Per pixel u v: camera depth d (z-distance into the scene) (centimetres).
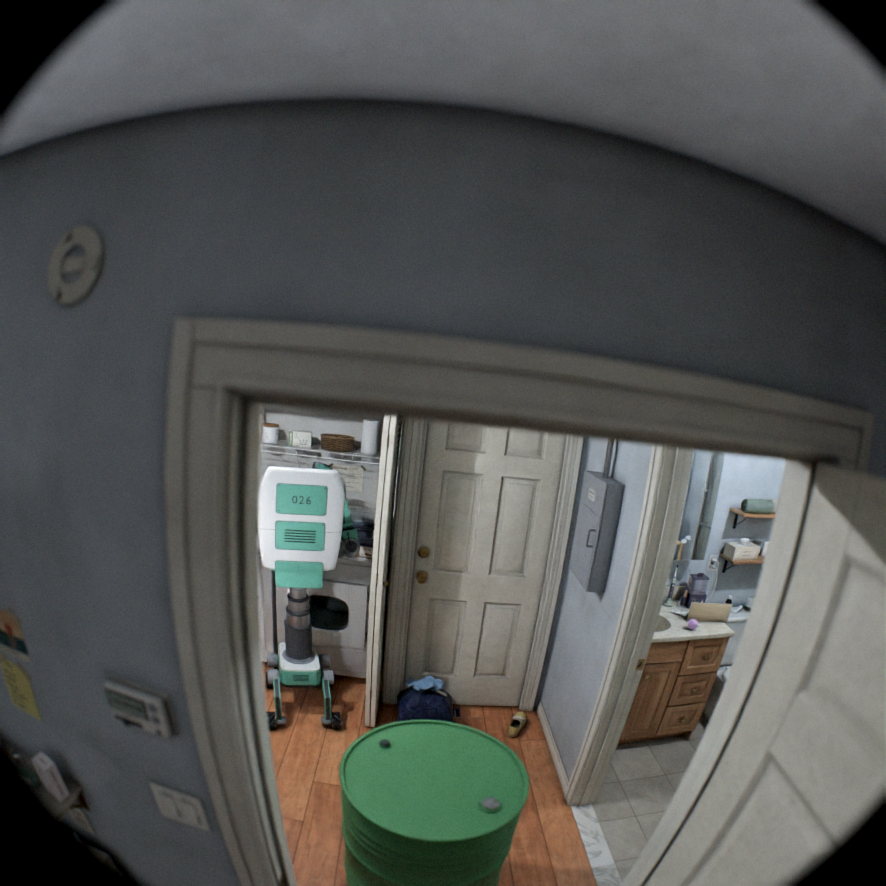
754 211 59.0
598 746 198.8
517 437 279.1
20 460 56.3
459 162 56.3
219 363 56.1
